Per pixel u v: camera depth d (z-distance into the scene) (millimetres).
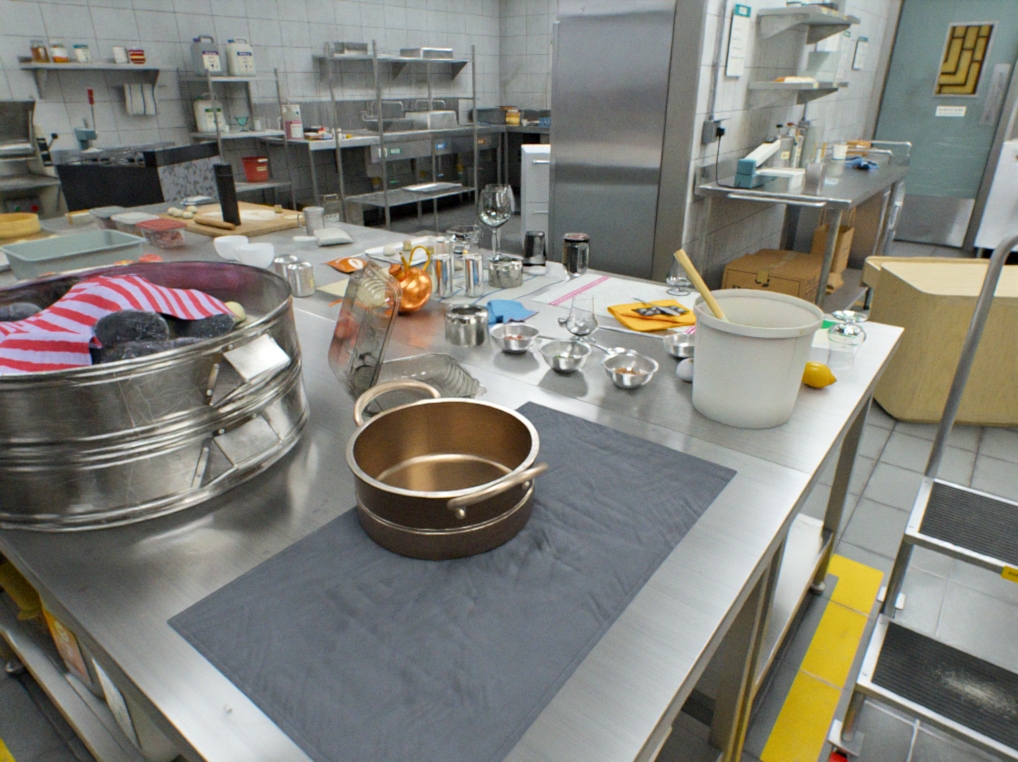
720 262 3693
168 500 876
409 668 662
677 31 2831
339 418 1150
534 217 5117
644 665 666
